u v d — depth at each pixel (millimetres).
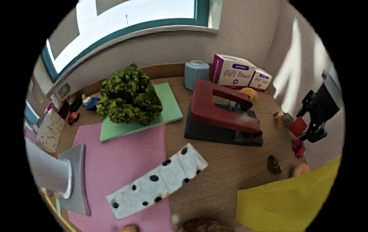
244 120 140
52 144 109
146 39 225
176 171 95
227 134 185
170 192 81
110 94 128
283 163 146
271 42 197
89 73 248
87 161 145
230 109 220
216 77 276
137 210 65
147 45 245
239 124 133
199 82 181
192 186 141
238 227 83
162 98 253
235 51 281
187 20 248
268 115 240
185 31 220
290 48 119
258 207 69
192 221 98
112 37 233
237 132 170
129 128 195
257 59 296
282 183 71
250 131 140
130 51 247
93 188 112
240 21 163
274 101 292
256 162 159
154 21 233
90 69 236
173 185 86
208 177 150
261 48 242
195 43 262
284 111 255
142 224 92
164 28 196
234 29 199
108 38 228
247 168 154
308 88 111
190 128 193
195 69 221
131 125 200
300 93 155
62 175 66
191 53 296
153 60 301
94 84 275
